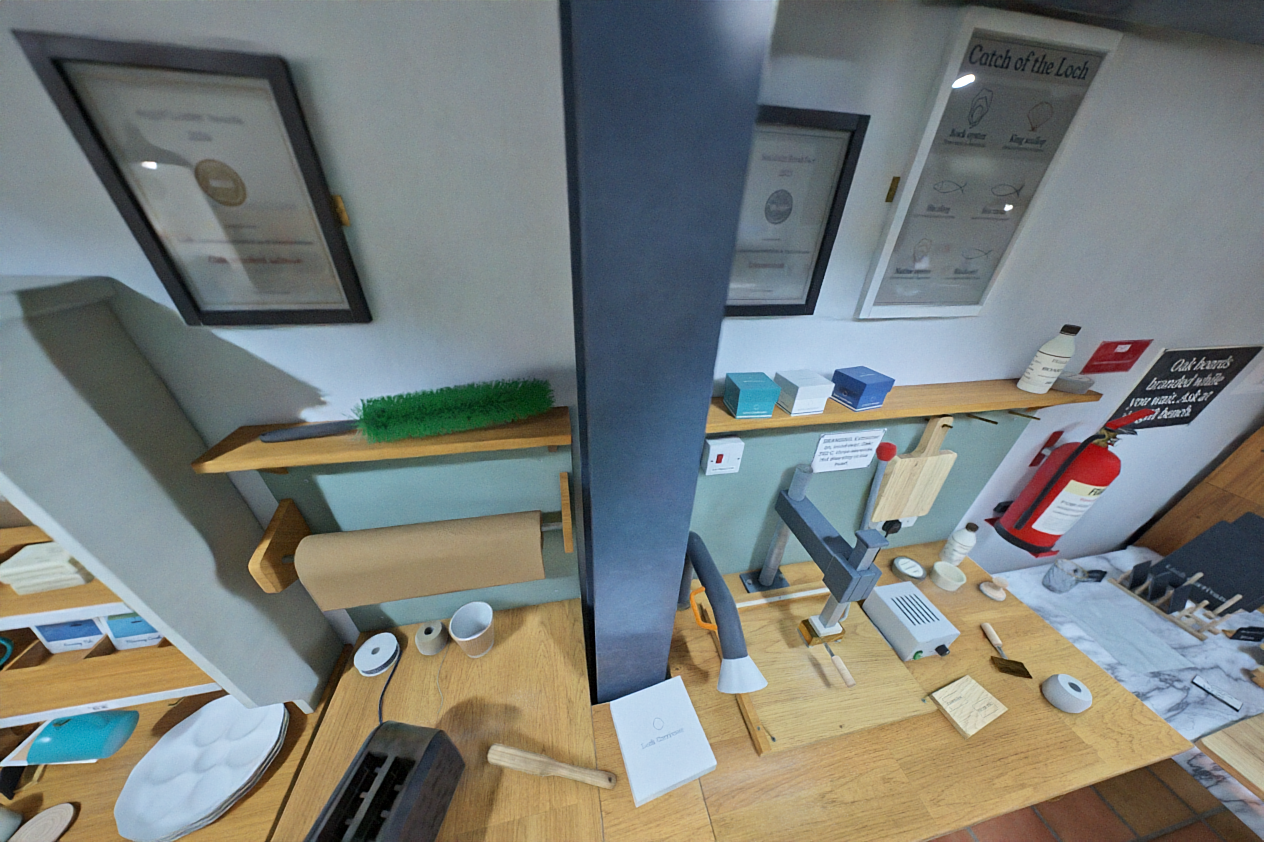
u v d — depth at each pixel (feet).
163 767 2.560
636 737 2.350
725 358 2.650
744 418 2.506
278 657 2.637
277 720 2.781
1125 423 3.446
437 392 2.146
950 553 4.088
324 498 2.510
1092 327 3.211
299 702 2.844
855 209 2.284
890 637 3.316
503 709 2.816
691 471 1.877
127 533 1.794
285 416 2.253
